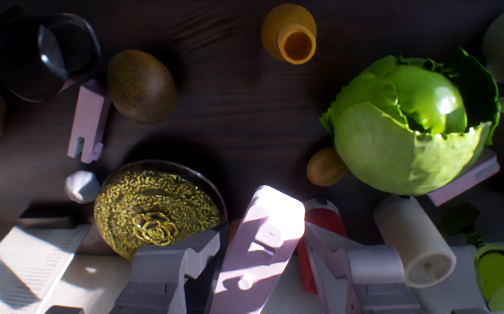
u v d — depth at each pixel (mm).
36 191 455
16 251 417
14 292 350
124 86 298
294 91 376
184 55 356
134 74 299
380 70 265
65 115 393
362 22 337
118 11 332
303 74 366
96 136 379
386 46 349
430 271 356
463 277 470
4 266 389
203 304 133
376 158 254
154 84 303
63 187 450
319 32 343
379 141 244
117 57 320
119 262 533
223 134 405
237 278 160
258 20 337
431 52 351
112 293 473
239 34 345
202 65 362
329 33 343
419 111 241
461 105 250
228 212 470
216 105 386
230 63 360
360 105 254
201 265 128
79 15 333
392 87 241
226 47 352
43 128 402
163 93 311
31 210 466
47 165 431
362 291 96
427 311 423
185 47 352
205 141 411
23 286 359
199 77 369
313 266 155
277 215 150
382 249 107
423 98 241
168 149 417
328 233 150
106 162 428
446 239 499
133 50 328
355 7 329
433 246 351
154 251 110
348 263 104
